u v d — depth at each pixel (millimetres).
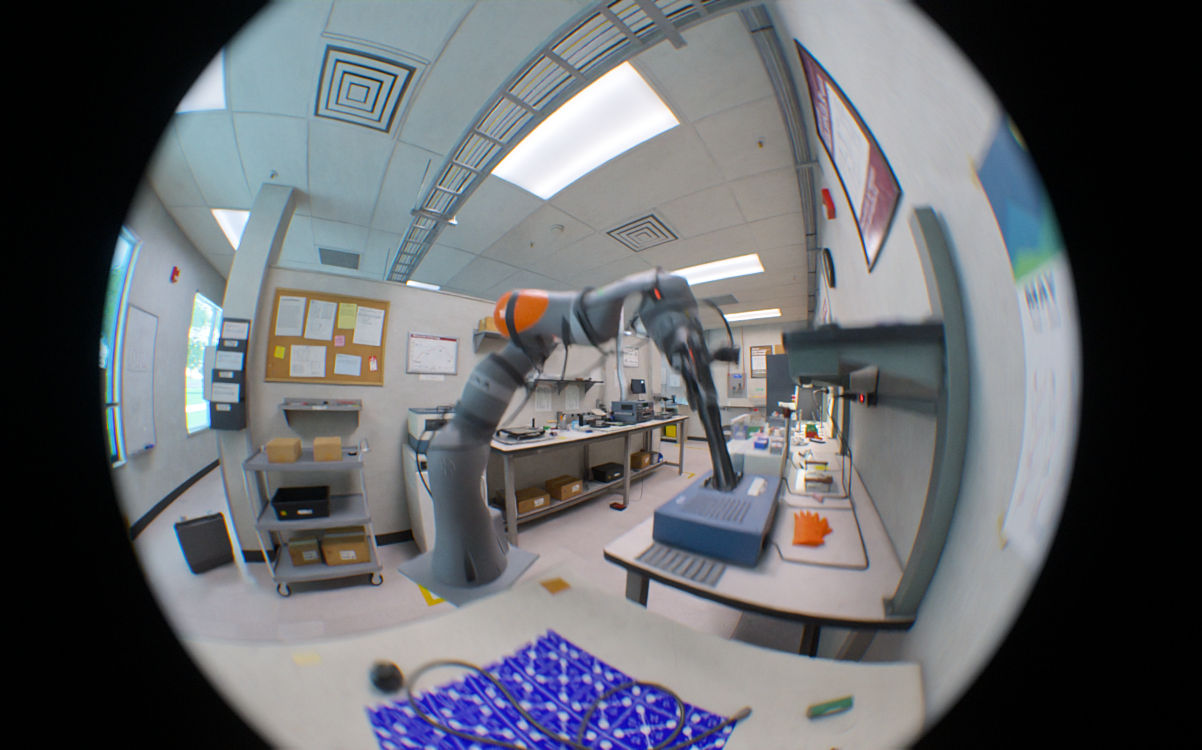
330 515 1086
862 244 658
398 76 616
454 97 861
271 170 736
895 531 374
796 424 2354
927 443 306
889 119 183
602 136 1247
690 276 3311
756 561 470
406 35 417
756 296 3819
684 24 354
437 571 589
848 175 570
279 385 1150
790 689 153
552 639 325
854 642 222
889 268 479
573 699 206
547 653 292
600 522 2473
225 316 753
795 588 369
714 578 458
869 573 313
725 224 2072
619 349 3543
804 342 371
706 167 1426
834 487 811
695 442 6312
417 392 1969
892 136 208
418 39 463
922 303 321
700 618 1122
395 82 648
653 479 3760
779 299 3822
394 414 1819
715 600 419
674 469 4206
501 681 224
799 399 2848
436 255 2633
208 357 659
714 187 1611
